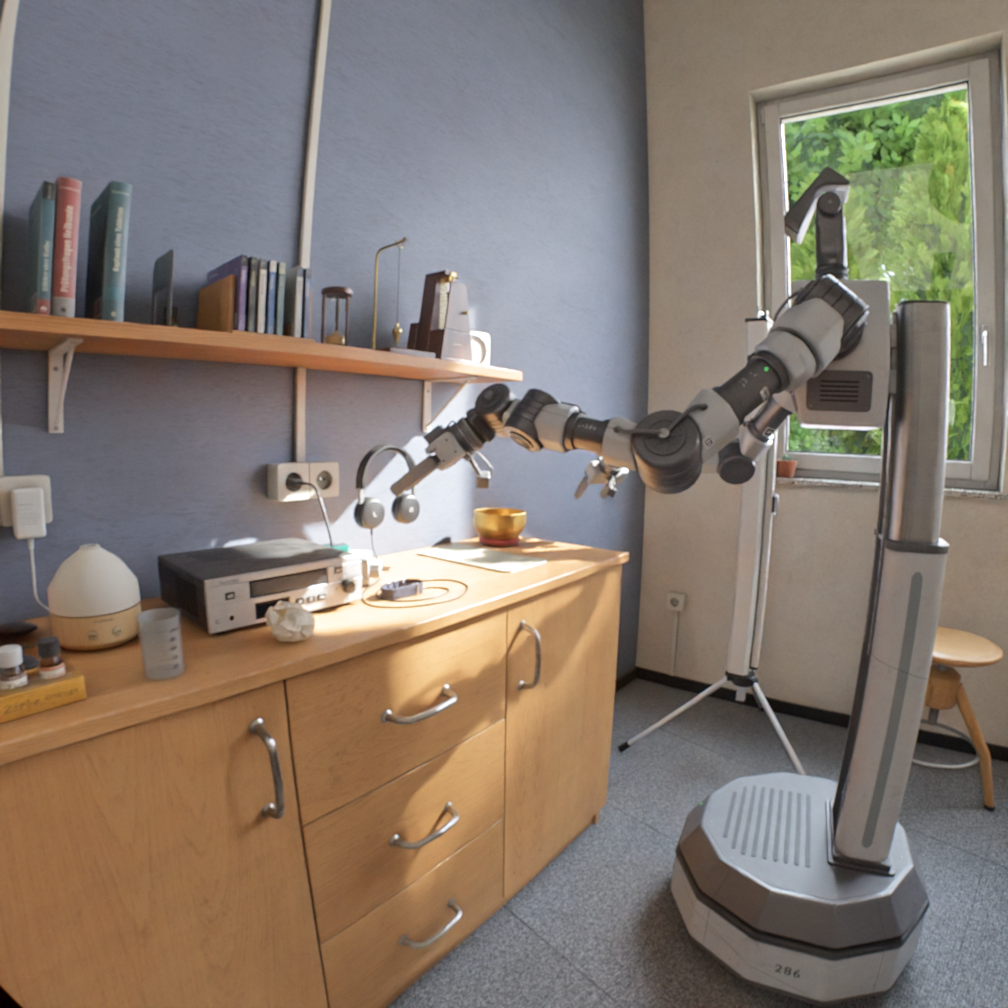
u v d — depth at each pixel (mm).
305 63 1022
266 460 1074
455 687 952
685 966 989
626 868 1304
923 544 875
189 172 879
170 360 902
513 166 1592
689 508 2334
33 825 449
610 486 1553
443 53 1321
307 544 1003
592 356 2021
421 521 1422
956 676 1460
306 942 714
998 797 1435
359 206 1185
